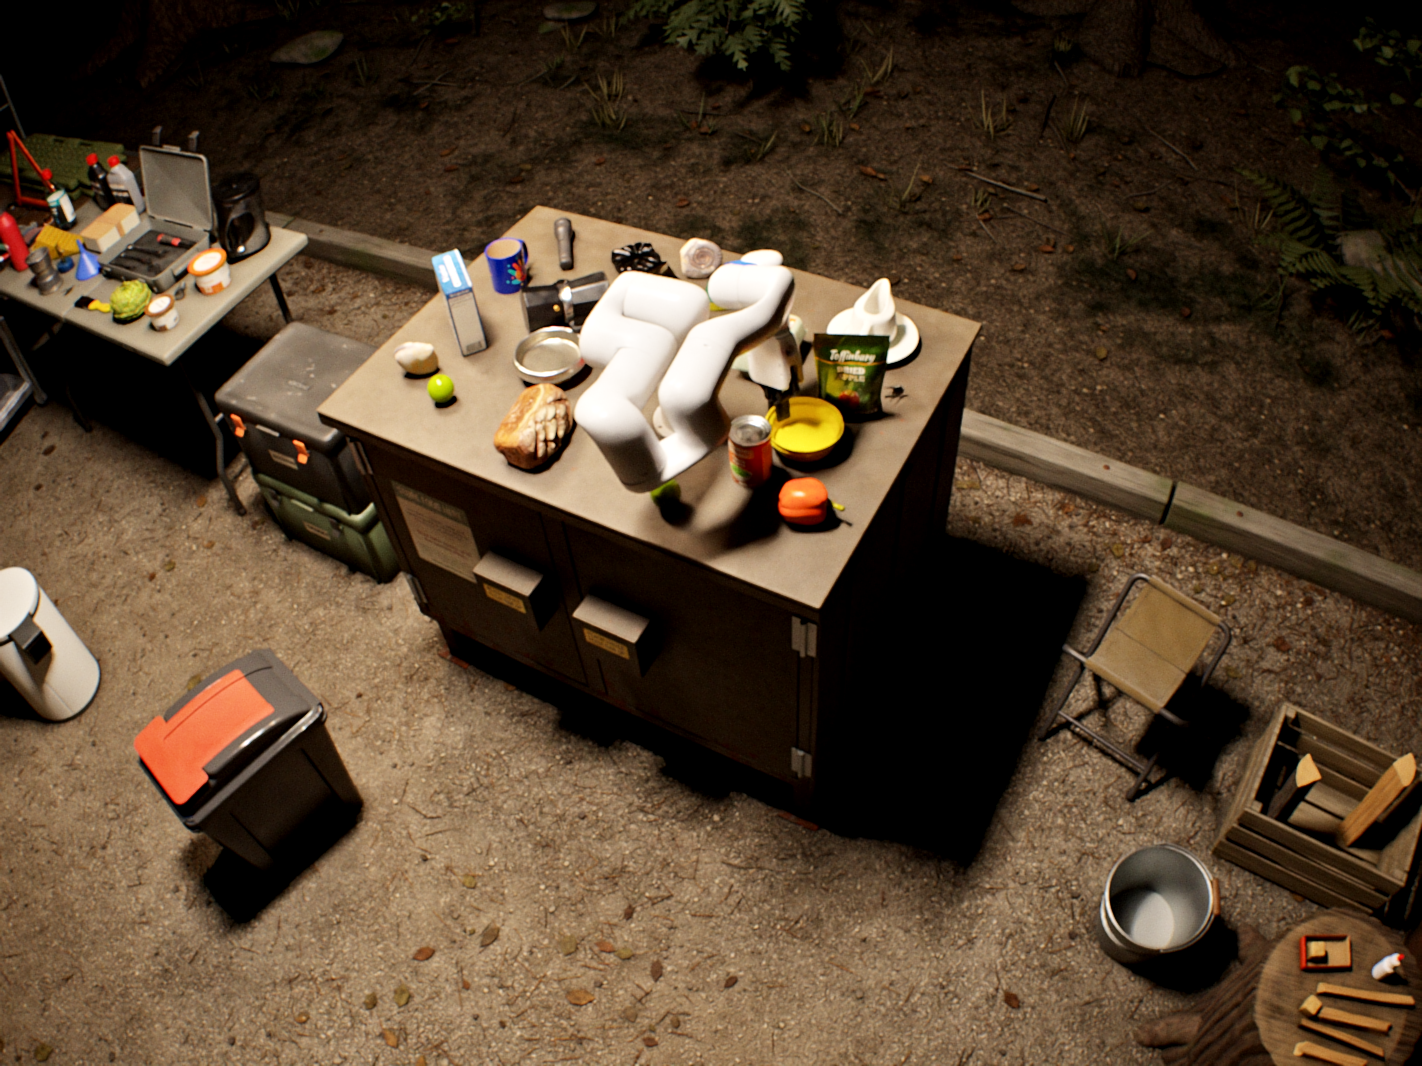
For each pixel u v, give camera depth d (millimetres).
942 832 2436
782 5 3920
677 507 1877
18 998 2165
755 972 2242
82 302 2826
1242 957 2106
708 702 2238
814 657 1902
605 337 1732
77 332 4033
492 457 1986
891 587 2259
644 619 2089
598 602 2122
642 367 1694
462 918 2355
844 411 1977
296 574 3067
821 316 2198
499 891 2399
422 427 2053
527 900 2382
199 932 2323
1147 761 2506
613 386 1651
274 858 2364
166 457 3452
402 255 3927
